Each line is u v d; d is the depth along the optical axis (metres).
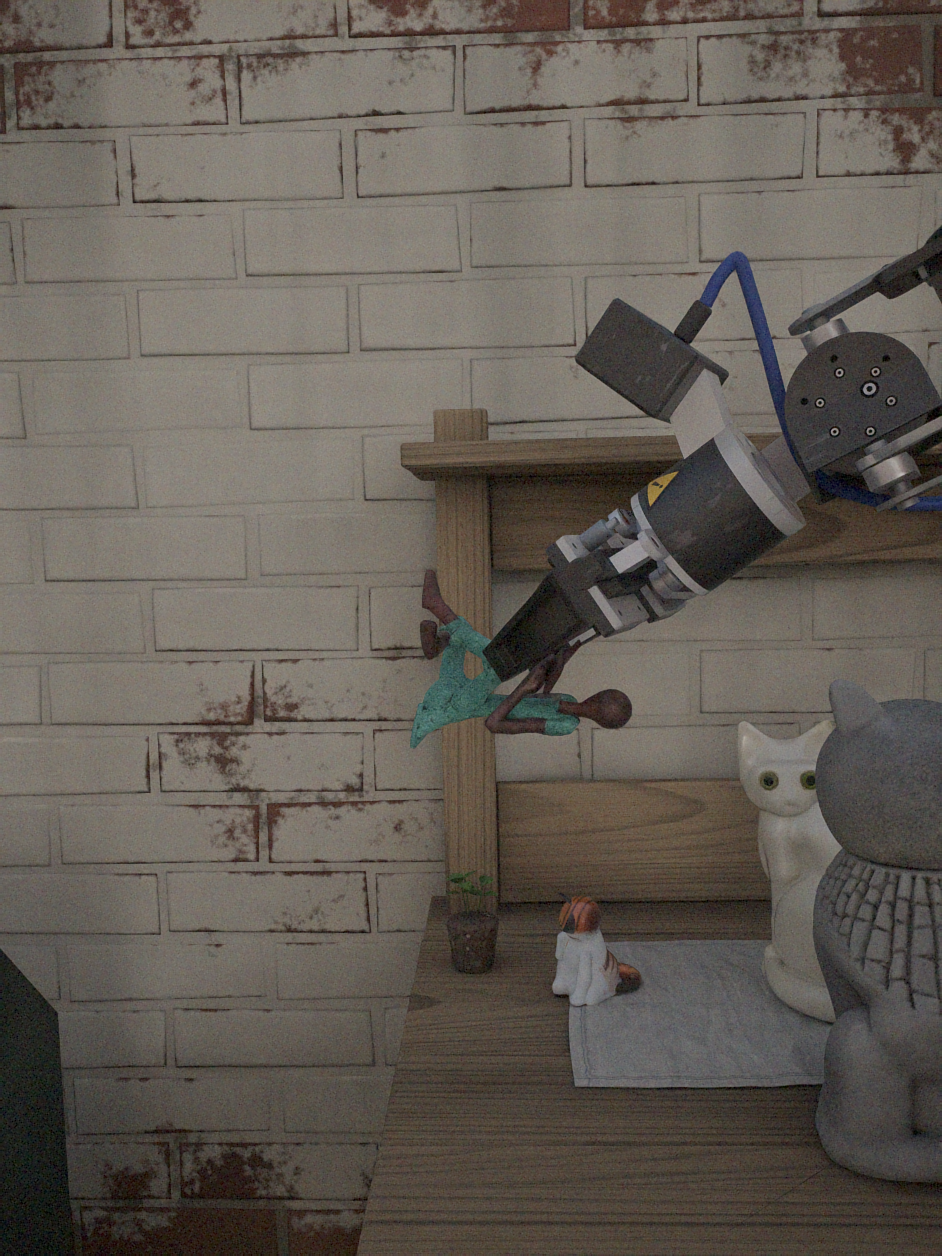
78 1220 1.201
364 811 1.141
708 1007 0.828
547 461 0.879
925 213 1.063
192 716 1.137
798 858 0.833
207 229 1.091
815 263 1.072
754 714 1.117
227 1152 1.184
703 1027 0.797
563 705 0.535
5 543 1.130
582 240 1.077
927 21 1.046
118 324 1.103
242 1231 1.192
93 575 1.128
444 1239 0.568
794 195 1.064
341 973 1.160
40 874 1.164
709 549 0.469
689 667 1.115
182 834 1.151
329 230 1.085
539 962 0.934
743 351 1.082
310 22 1.068
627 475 1.036
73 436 1.118
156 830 1.152
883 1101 0.606
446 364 1.094
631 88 1.061
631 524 0.489
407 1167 0.634
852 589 1.100
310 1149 1.180
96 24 1.074
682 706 1.118
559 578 0.465
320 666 1.128
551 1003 0.852
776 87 1.056
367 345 1.094
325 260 1.088
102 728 1.146
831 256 1.069
